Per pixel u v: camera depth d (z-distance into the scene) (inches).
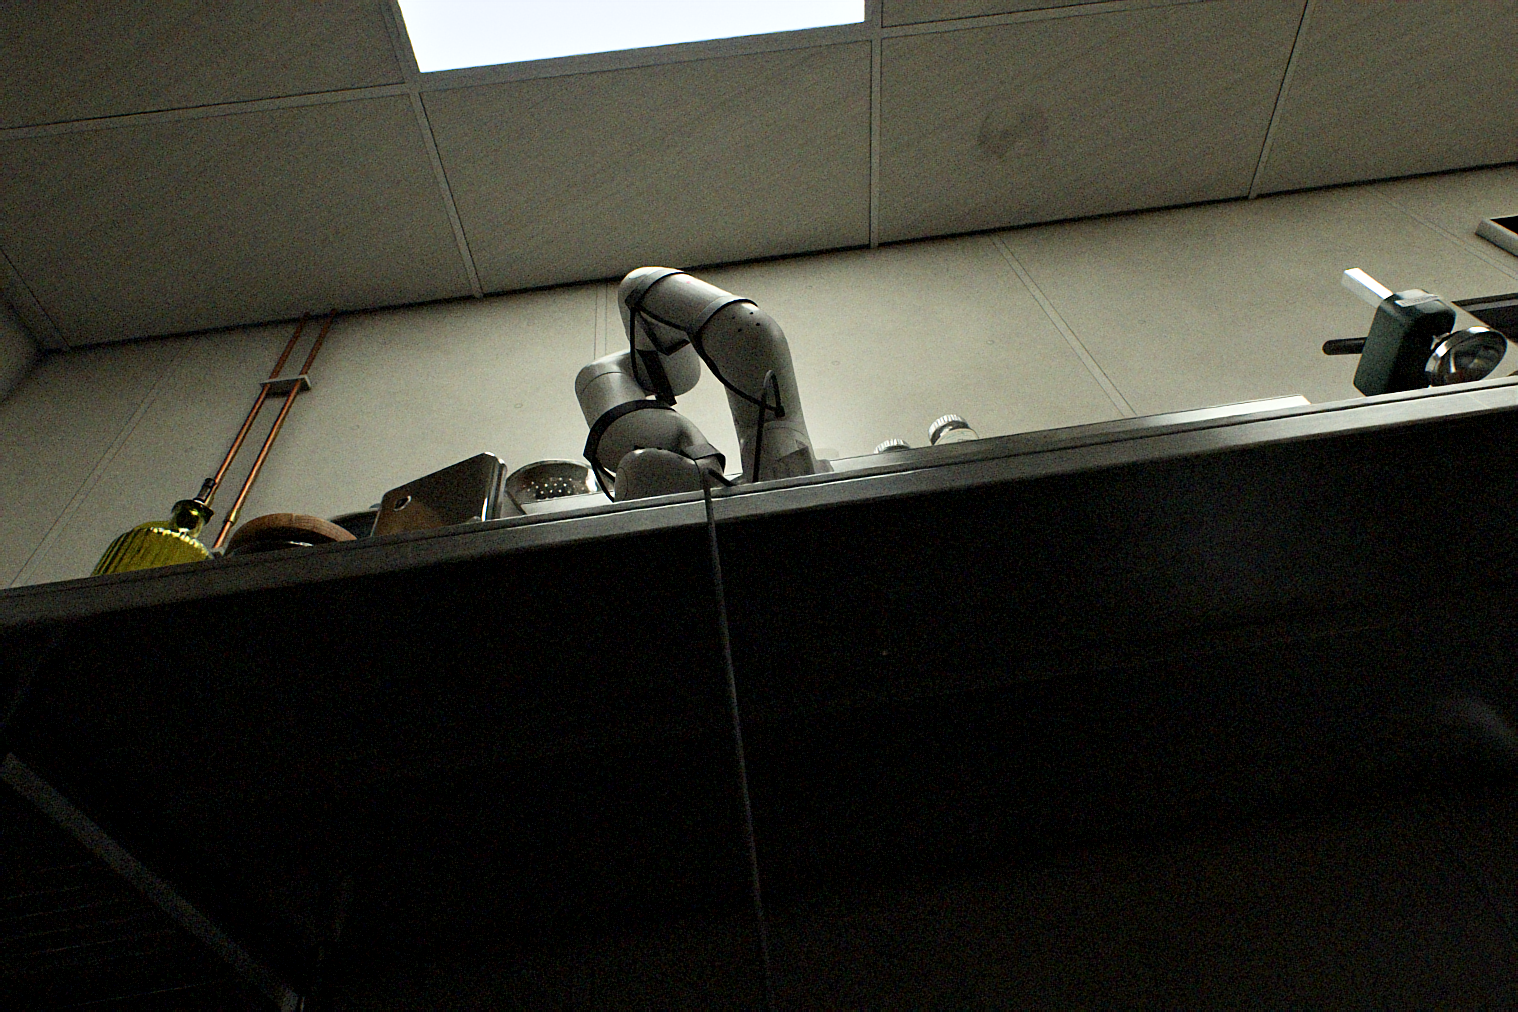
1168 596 34.83
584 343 93.92
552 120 91.66
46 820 35.11
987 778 42.40
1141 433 29.10
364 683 31.98
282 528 31.16
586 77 89.38
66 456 85.06
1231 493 31.36
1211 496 31.33
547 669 32.81
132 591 26.95
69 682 29.98
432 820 36.48
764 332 35.39
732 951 46.02
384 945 45.60
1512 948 43.42
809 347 90.01
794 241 104.13
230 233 94.90
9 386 94.99
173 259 95.93
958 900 47.14
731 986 44.74
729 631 32.74
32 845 36.05
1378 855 47.29
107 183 90.00
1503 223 95.24
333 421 86.22
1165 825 48.32
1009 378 83.26
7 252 93.17
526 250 100.48
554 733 35.20
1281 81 99.05
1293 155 105.14
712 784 37.48
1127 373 82.46
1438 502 33.19
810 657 34.40
